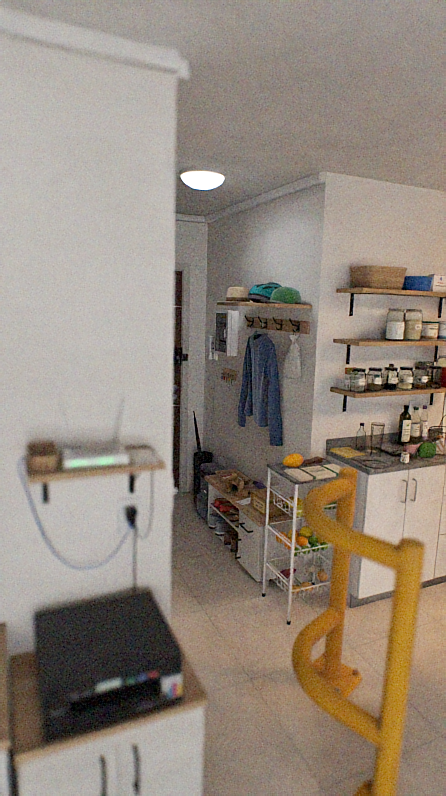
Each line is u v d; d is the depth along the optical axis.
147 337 1.666
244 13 1.317
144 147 1.561
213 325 4.456
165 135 1.582
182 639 2.700
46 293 1.515
